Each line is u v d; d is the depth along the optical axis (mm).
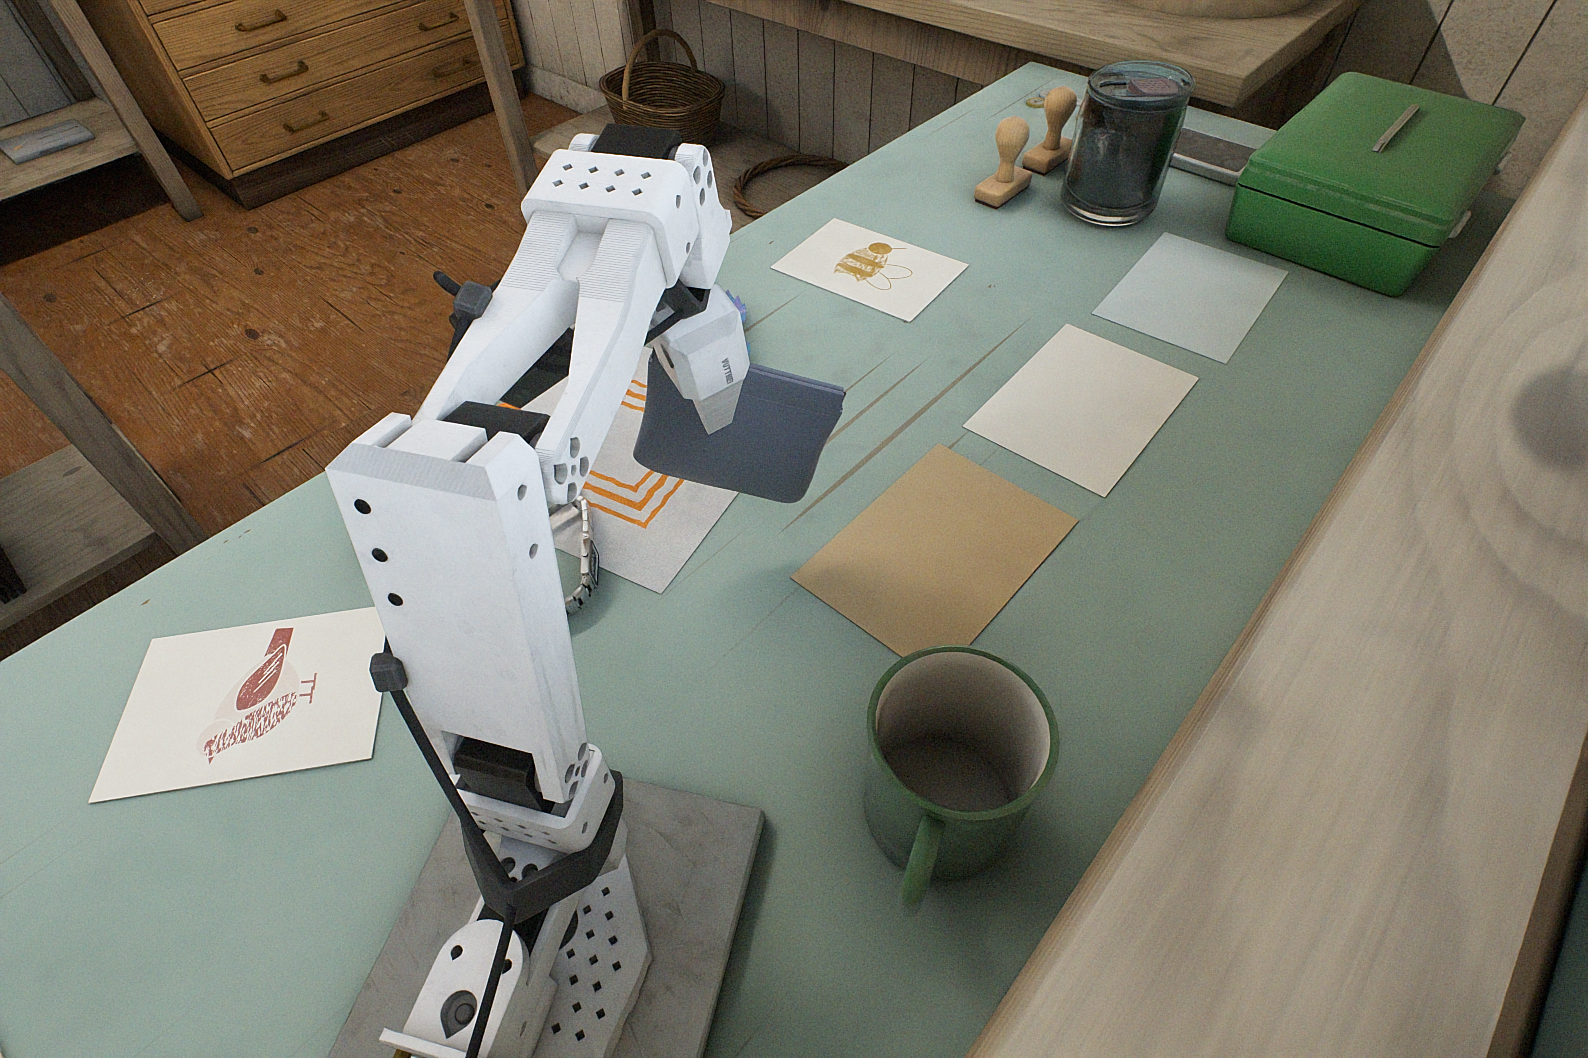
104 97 2544
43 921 397
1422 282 714
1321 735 134
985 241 773
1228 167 831
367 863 412
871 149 2066
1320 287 713
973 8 1071
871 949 381
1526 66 1177
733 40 2162
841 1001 368
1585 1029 100
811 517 555
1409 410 184
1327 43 1244
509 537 220
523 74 2888
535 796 294
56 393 1075
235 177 2345
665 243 286
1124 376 640
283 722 463
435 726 282
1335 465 574
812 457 474
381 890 403
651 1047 348
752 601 511
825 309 708
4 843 422
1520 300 210
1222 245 759
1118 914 117
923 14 1123
